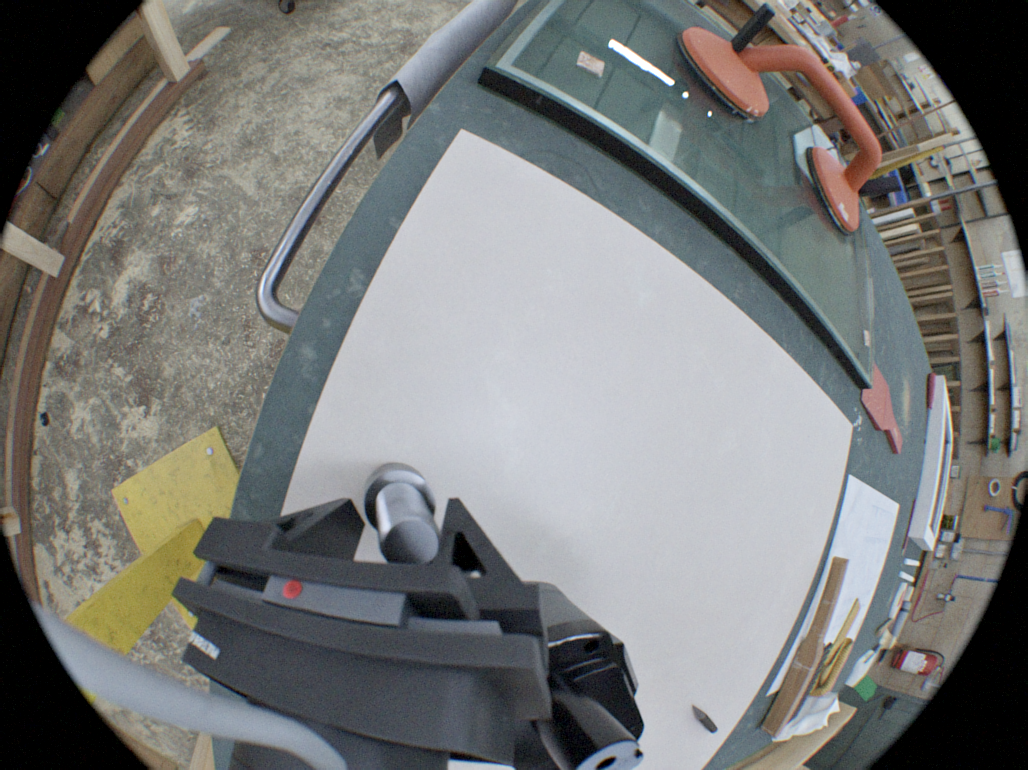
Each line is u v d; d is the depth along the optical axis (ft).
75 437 2.038
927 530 1.676
